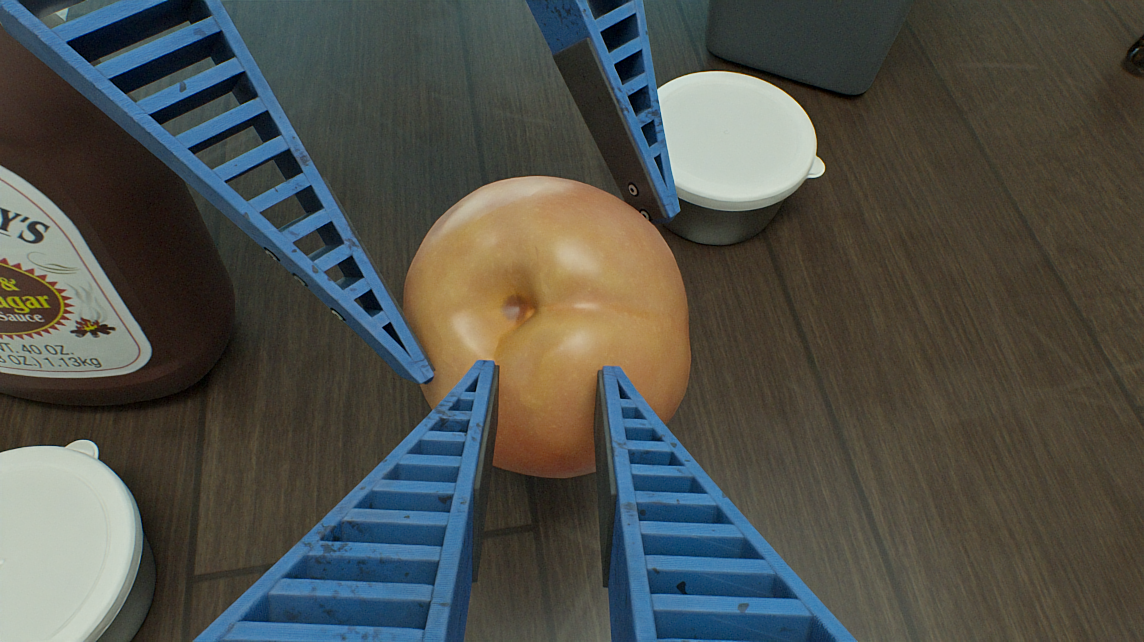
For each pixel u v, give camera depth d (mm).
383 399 326
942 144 407
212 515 300
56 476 264
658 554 130
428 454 153
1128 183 395
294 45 438
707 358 339
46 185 229
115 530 253
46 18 228
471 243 201
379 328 190
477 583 288
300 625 106
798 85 428
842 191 389
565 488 308
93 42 166
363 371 333
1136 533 302
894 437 321
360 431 319
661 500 138
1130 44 451
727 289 358
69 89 226
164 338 288
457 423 161
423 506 137
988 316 353
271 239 177
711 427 322
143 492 304
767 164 342
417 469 145
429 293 204
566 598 286
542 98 420
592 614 283
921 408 328
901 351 342
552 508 303
